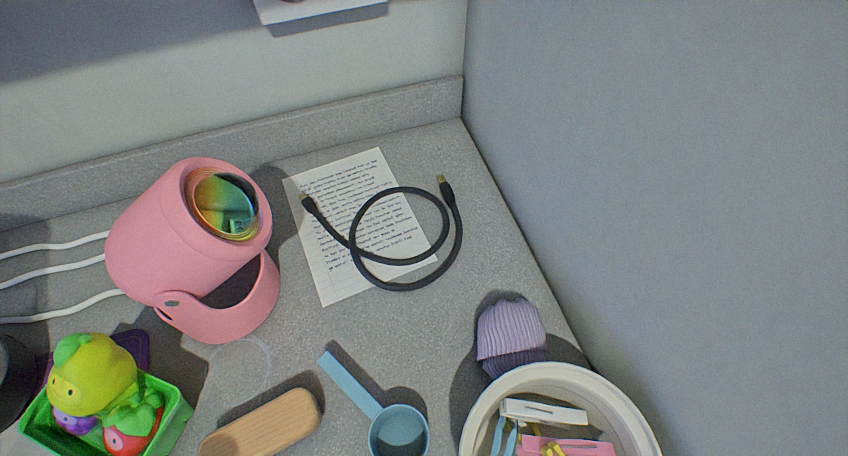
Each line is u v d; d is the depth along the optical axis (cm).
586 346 35.5
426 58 44.8
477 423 27.1
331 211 44.3
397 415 32.8
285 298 38.8
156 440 27.7
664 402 26.3
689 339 22.5
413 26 41.0
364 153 48.9
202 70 37.7
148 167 43.1
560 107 29.4
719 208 18.3
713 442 22.5
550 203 35.2
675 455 26.4
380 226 43.1
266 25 36.2
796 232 15.0
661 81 19.7
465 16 41.8
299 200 45.2
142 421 27.8
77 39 31.7
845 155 12.7
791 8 13.1
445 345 36.2
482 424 30.6
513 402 29.3
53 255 41.6
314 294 39.0
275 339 36.6
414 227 43.0
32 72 32.5
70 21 30.5
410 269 40.3
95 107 37.0
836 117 12.7
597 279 30.8
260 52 38.1
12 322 37.1
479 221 43.4
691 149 19.0
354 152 49.1
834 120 12.8
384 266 40.5
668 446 27.0
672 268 22.5
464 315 37.7
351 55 41.5
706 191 18.8
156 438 27.6
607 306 30.4
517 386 29.2
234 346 36.2
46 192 41.2
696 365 22.5
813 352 15.5
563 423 31.4
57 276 40.2
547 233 37.3
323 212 44.2
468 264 40.6
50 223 43.9
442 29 42.3
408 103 47.6
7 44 30.2
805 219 14.6
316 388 34.2
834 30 12.0
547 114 31.5
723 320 19.8
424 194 44.6
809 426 16.3
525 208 40.8
